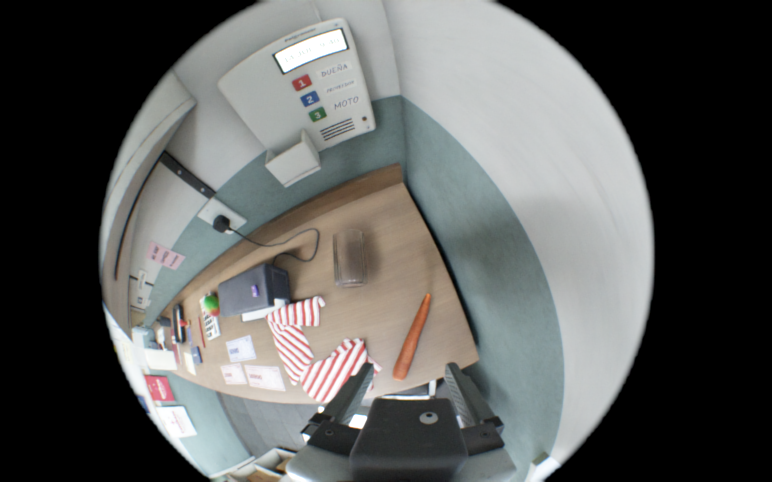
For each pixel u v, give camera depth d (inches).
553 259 3.35
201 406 27.41
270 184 11.46
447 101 4.90
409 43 3.60
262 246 17.09
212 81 2.36
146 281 9.03
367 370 5.40
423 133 8.60
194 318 16.85
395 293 13.15
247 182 10.15
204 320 15.17
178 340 16.15
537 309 4.47
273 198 12.88
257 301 11.32
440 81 4.33
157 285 11.69
